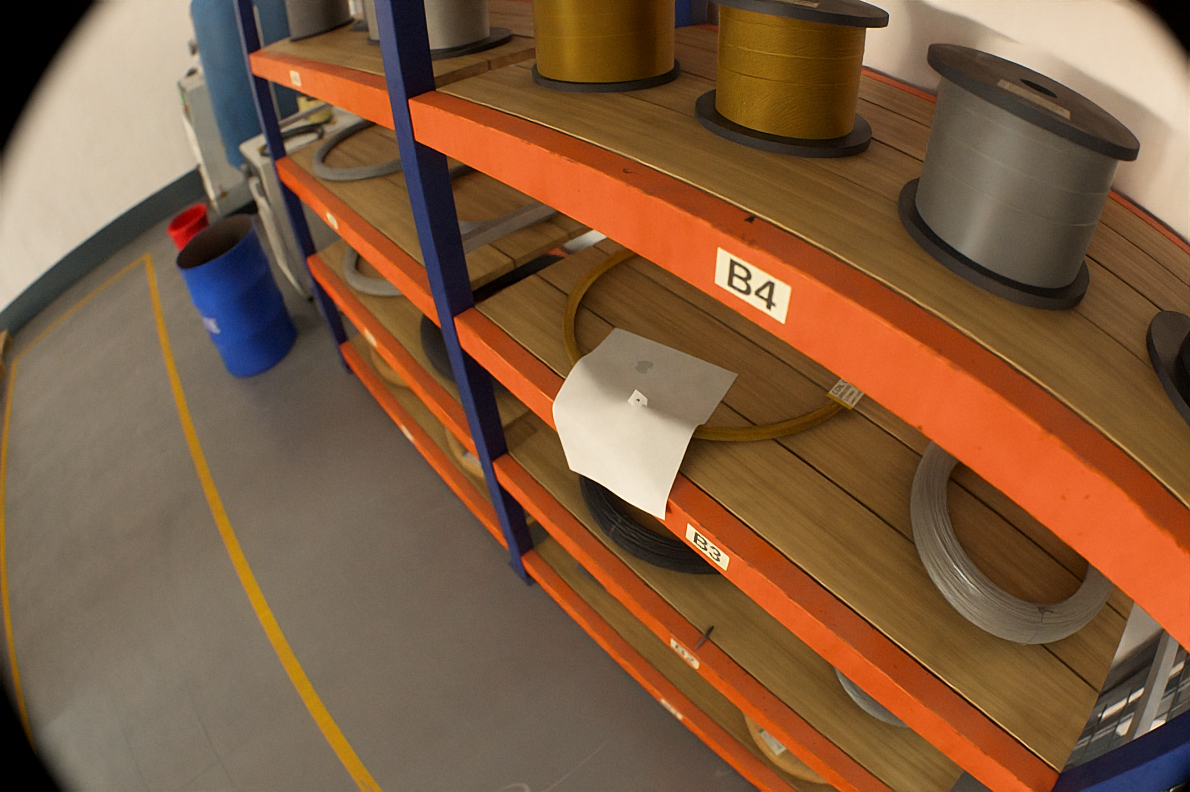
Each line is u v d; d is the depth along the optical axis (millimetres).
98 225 3114
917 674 606
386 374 2053
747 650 1036
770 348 957
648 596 1116
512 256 1138
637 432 819
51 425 2183
